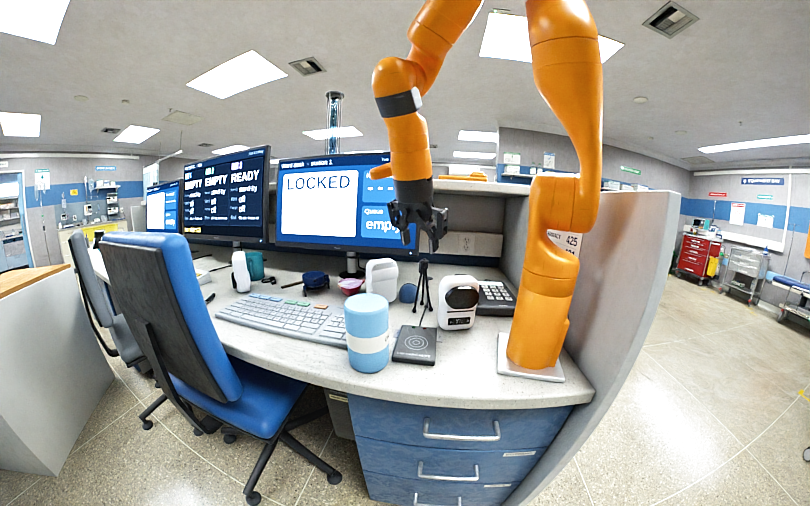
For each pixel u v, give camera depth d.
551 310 0.291
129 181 2.781
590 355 0.295
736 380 0.487
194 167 0.727
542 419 0.306
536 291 0.303
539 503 0.439
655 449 0.454
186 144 3.508
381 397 0.302
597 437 0.646
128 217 2.883
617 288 0.258
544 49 0.175
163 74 1.167
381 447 0.375
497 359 0.359
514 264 0.760
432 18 0.200
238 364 0.522
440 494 0.411
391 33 1.435
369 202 0.643
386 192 0.633
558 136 3.228
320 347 0.382
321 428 0.796
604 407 0.236
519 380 0.307
